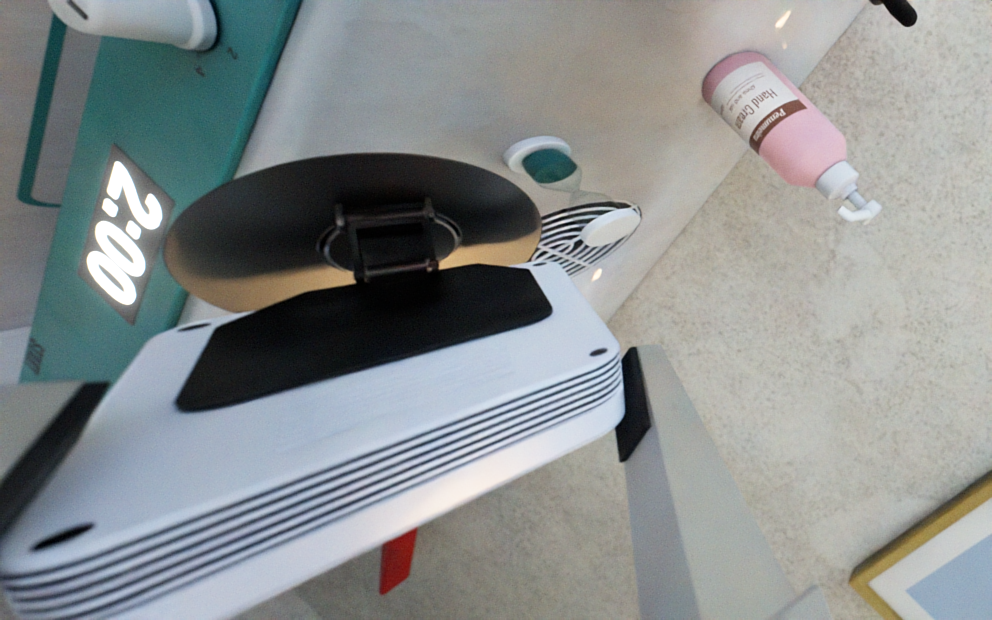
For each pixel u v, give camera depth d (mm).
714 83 271
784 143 271
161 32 122
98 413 72
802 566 501
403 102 158
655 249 418
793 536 494
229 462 68
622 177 291
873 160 389
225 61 131
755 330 447
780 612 87
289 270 119
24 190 230
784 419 463
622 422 114
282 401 79
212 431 72
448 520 595
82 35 208
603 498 534
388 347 94
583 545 558
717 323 453
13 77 203
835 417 452
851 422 450
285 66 132
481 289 121
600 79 215
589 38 193
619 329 477
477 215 147
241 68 131
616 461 518
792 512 487
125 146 147
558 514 554
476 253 151
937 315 409
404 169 128
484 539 590
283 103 136
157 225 151
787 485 481
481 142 193
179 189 146
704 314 454
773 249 424
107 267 161
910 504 458
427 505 82
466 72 166
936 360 419
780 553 503
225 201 106
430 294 115
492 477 89
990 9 347
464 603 626
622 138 261
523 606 605
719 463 110
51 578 54
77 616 56
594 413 103
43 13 196
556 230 284
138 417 73
